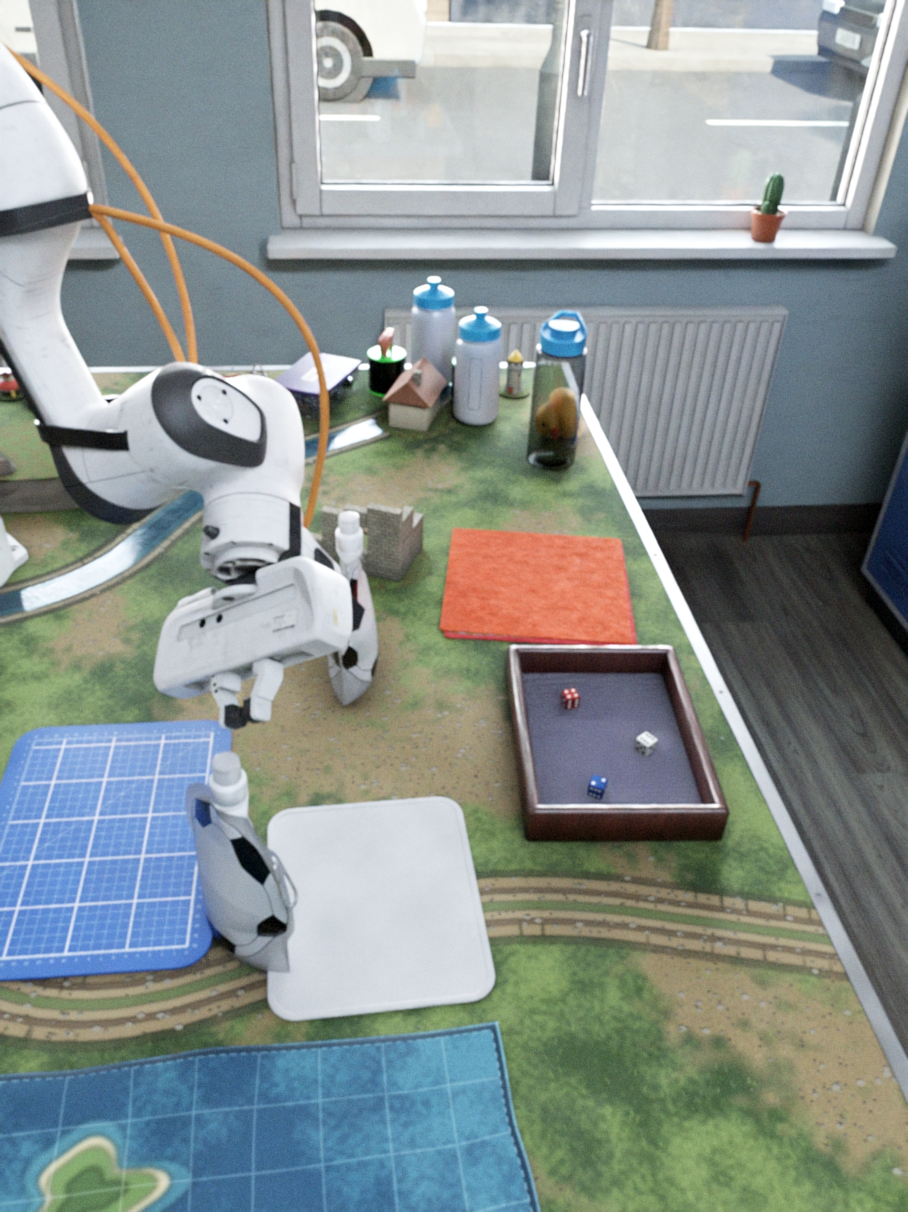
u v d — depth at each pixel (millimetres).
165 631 903
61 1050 785
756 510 3064
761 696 2512
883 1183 724
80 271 2452
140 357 2594
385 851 949
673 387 2743
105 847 941
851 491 3062
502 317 2578
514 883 925
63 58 2211
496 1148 731
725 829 985
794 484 3027
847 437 2947
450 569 1320
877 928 1972
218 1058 777
